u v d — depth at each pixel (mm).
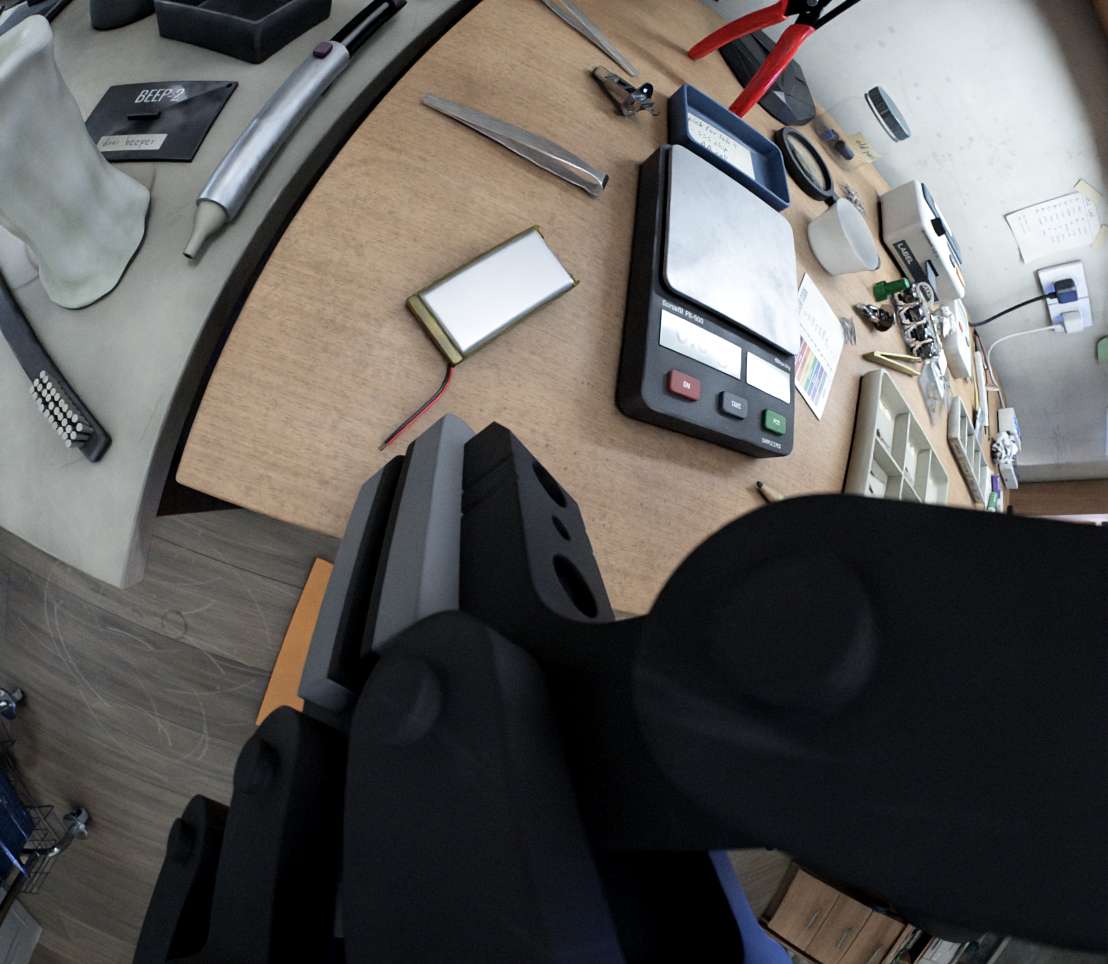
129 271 115
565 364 177
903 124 252
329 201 136
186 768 604
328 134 155
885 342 317
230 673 683
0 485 85
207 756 632
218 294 135
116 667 564
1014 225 339
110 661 559
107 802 482
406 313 150
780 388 207
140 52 95
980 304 505
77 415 96
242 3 117
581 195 185
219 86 122
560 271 163
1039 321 449
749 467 222
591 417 181
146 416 122
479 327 153
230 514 711
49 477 100
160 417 125
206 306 133
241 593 710
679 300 180
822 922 1121
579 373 180
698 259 180
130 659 583
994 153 271
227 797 635
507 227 168
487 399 162
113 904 386
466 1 192
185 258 127
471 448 53
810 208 280
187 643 648
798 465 242
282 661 724
